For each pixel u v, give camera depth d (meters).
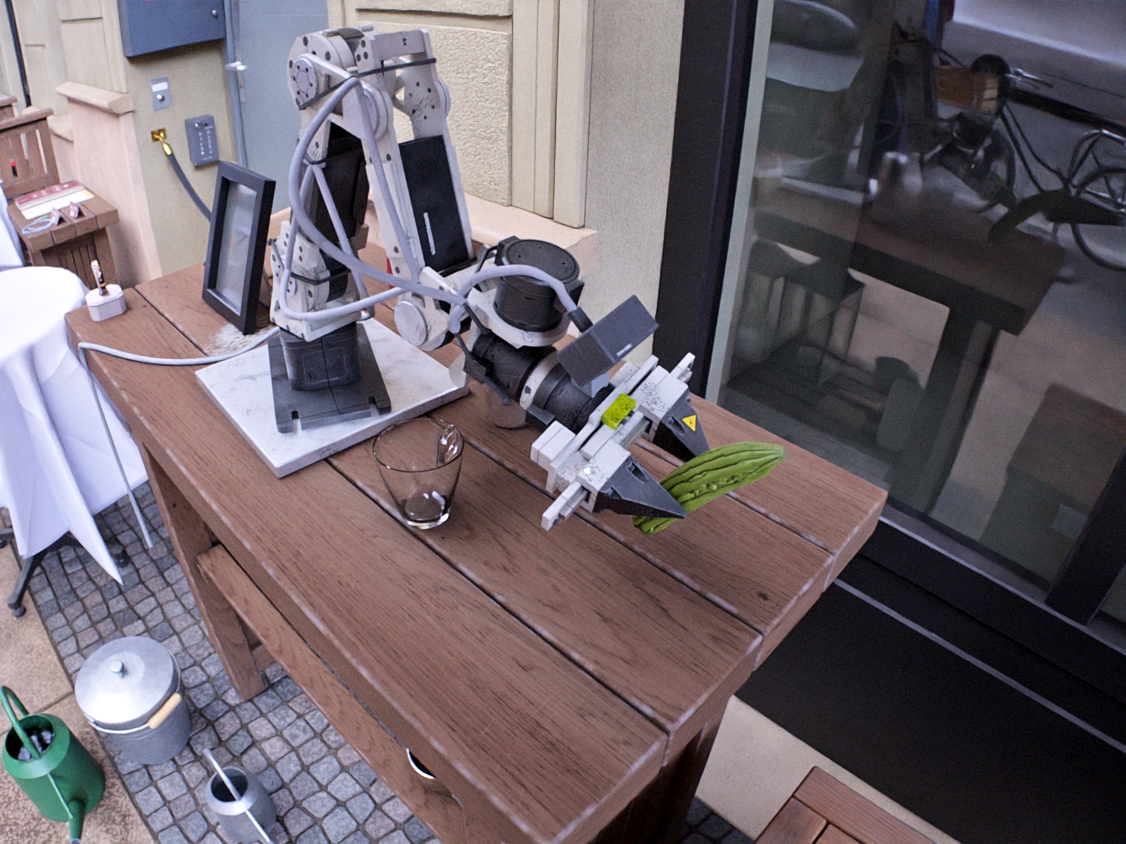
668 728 0.528
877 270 2.514
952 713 1.163
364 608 0.613
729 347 2.123
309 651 1.131
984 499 1.775
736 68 1.019
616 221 1.119
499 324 0.583
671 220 1.201
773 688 1.491
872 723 1.313
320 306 0.777
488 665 0.570
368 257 1.222
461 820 0.912
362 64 0.555
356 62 0.586
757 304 2.143
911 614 1.168
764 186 1.883
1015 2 1.767
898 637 1.196
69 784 1.207
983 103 1.987
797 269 2.256
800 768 1.439
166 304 1.080
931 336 2.461
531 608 0.620
